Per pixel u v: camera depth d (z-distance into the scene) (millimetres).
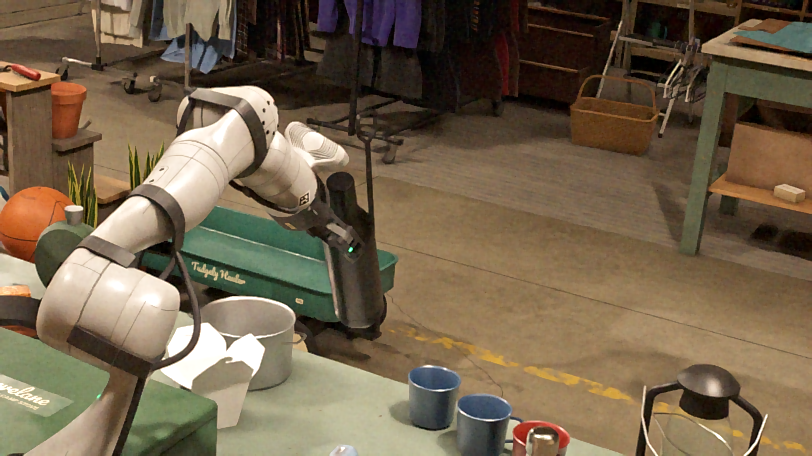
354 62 5882
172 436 1740
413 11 5746
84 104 6512
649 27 8401
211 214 4305
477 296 4530
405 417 2075
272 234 4202
